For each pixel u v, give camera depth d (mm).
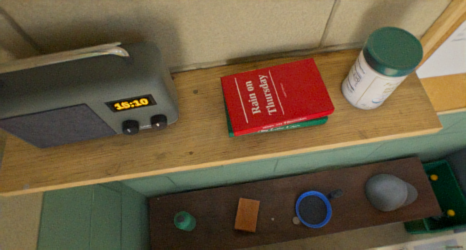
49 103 374
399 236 1799
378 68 420
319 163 1439
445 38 568
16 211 615
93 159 495
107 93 380
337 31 529
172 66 553
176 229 1427
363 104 509
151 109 434
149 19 438
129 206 1278
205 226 1430
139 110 430
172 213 1460
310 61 521
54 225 736
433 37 550
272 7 453
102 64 388
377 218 1424
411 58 414
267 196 1484
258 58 570
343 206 1453
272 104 486
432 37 551
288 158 1268
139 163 490
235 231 1416
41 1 380
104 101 390
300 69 514
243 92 497
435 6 504
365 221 1420
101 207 1010
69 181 480
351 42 566
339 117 517
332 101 531
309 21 494
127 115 436
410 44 425
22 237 621
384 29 437
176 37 482
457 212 1709
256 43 527
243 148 497
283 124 487
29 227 647
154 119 448
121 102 399
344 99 532
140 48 398
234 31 490
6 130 401
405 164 1535
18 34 425
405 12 507
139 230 1359
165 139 508
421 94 533
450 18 503
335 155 1343
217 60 557
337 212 1441
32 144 462
